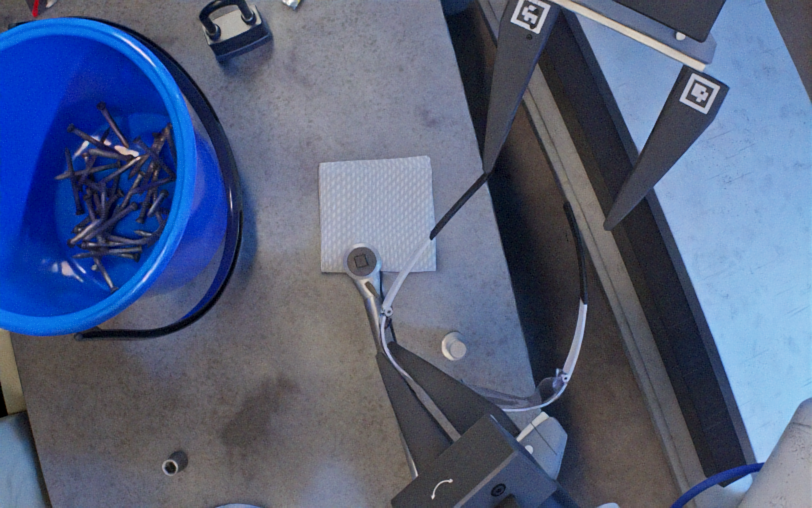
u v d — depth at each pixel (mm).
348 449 865
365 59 883
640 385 1591
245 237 874
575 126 1522
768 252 1073
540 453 449
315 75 882
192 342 869
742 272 1072
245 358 869
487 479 350
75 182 844
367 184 872
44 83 710
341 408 867
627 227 1480
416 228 862
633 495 1706
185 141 609
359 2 886
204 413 866
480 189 878
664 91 1082
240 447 865
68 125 818
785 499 438
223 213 840
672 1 329
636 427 1713
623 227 1484
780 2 1757
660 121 447
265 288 872
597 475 1708
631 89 1082
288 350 869
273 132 879
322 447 865
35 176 810
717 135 1080
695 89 433
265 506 862
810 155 1080
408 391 512
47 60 669
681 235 1074
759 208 1076
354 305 872
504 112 474
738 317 1069
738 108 1082
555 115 1589
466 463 361
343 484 864
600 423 1713
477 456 360
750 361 1067
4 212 748
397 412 507
